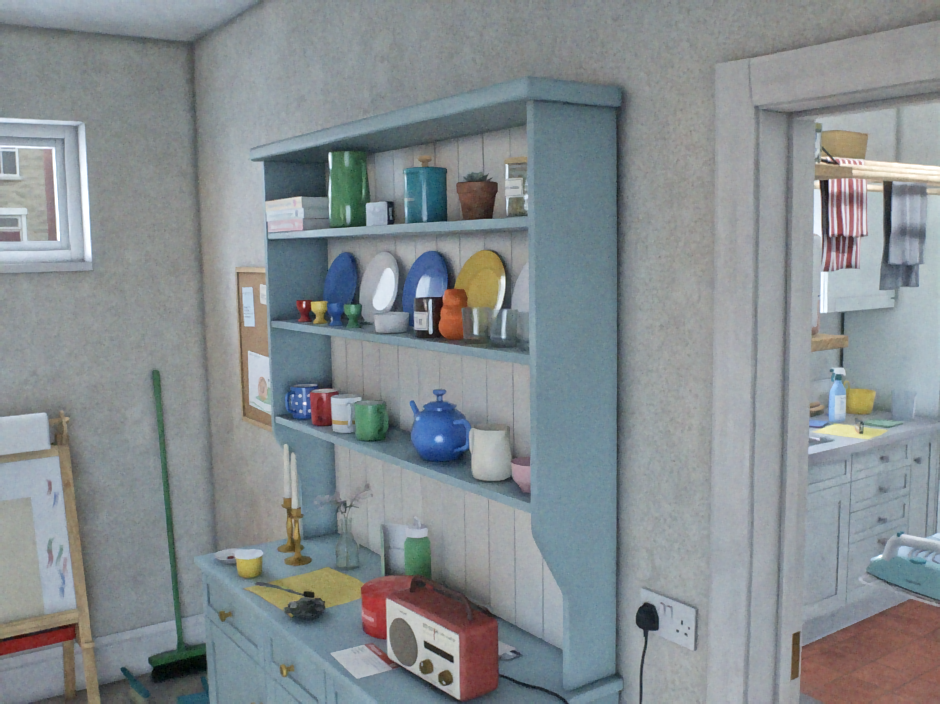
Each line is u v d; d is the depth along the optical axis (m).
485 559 2.282
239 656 2.525
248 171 3.424
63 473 3.311
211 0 3.189
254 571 2.556
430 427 2.136
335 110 2.821
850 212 2.921
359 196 2.432
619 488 1.921
